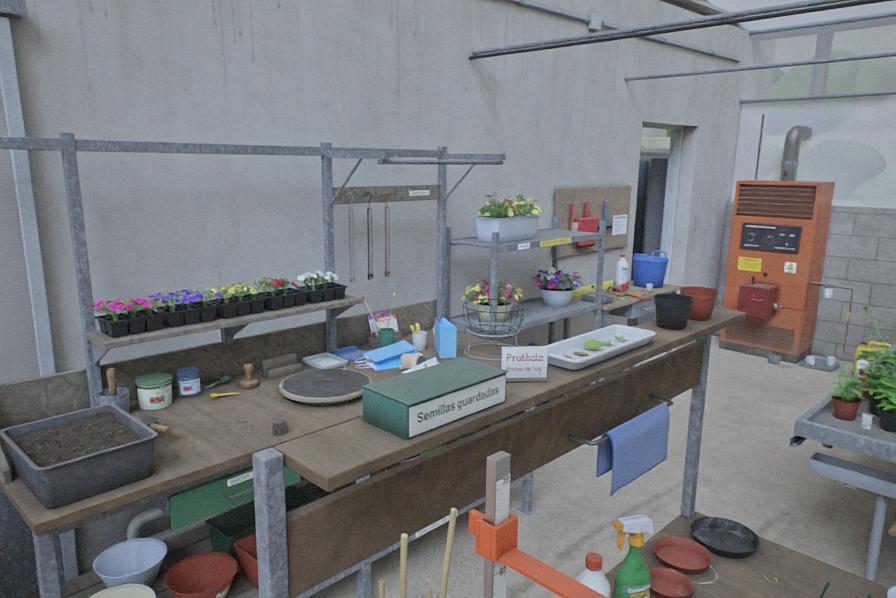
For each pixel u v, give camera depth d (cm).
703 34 573.2
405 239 366.1
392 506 101.9
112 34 246.9
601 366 122.6
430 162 290.2
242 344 286.8
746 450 420.3
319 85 311.9
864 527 335.2
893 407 268.9
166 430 216.0
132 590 227.6
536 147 435.6
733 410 487.2
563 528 328.3
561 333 492.6
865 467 273.8
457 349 329.7
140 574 235.6
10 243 231.0
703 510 347.6
